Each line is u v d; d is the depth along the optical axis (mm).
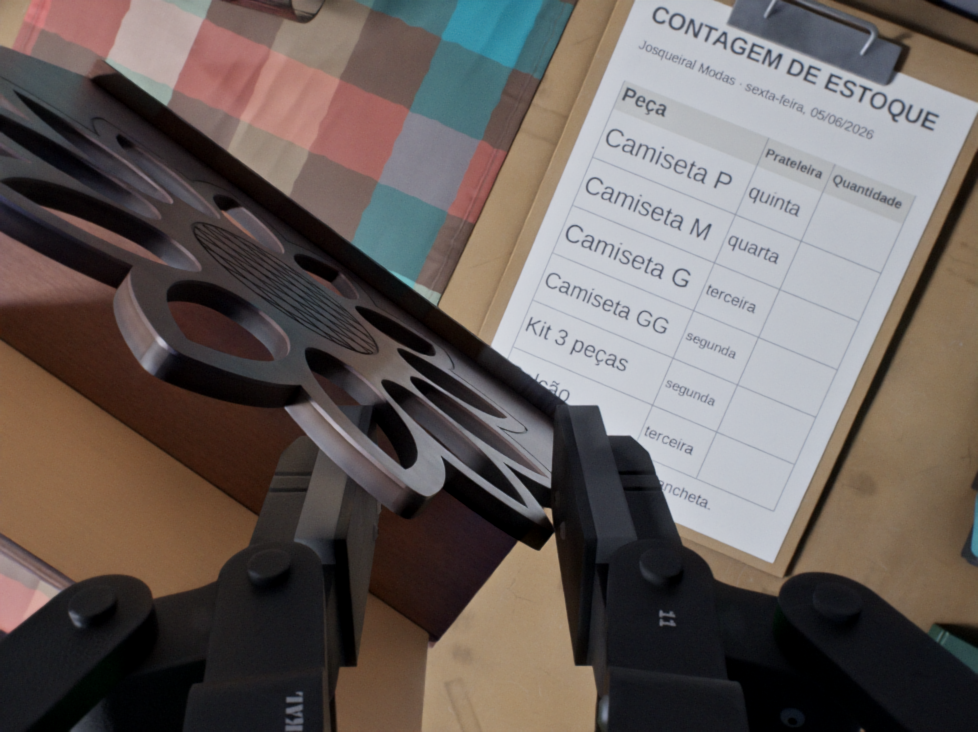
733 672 93
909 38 491
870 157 495
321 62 523
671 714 74
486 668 530
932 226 495
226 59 528
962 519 506
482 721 531
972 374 503
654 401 511
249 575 96
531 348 515
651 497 119
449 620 259
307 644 88
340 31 522
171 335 98
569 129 508
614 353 511
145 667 91
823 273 500
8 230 103
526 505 139
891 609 92
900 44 491
